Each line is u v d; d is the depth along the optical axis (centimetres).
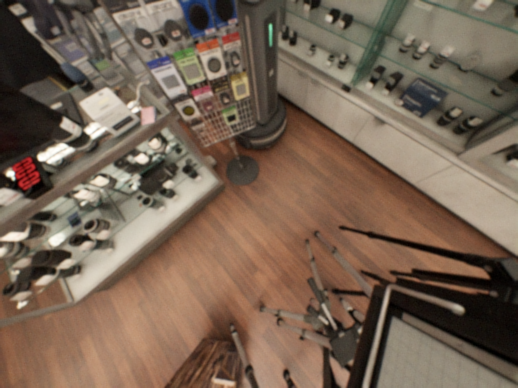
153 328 111.7
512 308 13.6
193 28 54.6
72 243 84.1
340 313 112.5
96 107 52.3
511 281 40.3
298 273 122.3
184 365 83.6
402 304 20.0
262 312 113.7
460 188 114.6
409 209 138.6
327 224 135.4
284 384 99.8
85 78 66.5
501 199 101.7
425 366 16.1
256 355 105.1
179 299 117.7
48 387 101.6
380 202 141.4
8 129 47.0
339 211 139.3
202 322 112.3
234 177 151.4
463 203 120.0
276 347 106.4
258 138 145.1
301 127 174.4
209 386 73.2
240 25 61.6
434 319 15.9
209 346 101.2
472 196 112.5
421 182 132.9
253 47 88.4
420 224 133.7
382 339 21.6
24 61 90.3
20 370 105.0
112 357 106.4
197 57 64.8
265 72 103.1
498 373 11.6
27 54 90.4
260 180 151.9
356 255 126.0
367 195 144.1
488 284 45.5
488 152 92.3
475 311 15.7
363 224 134.7
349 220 136.2
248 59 96.5
